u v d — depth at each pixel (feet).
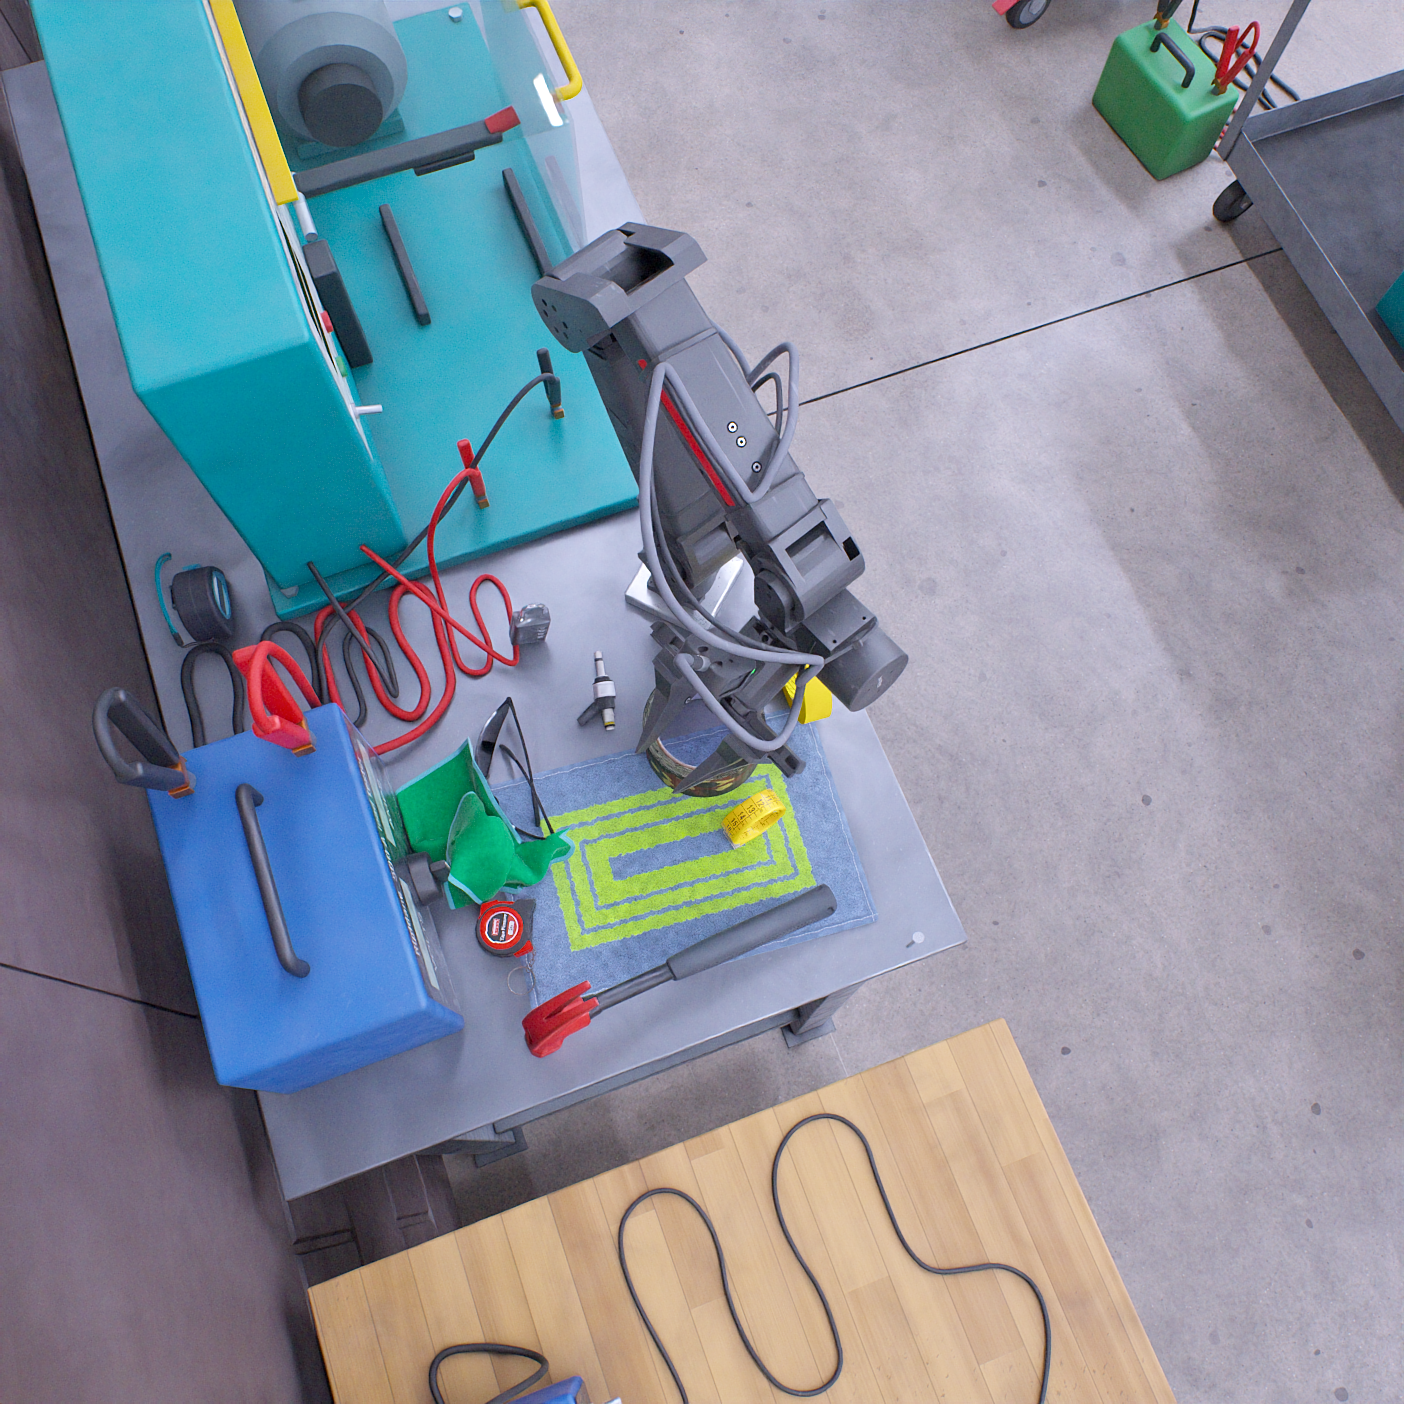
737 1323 3.321
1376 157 7.759
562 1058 3.560
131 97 3.207
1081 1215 3.418
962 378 7.748
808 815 3.778
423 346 4.273
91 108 3.196
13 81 4.751
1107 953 6.579
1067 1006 6.489
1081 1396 3.273
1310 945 6.589
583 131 4.662
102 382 4.308
